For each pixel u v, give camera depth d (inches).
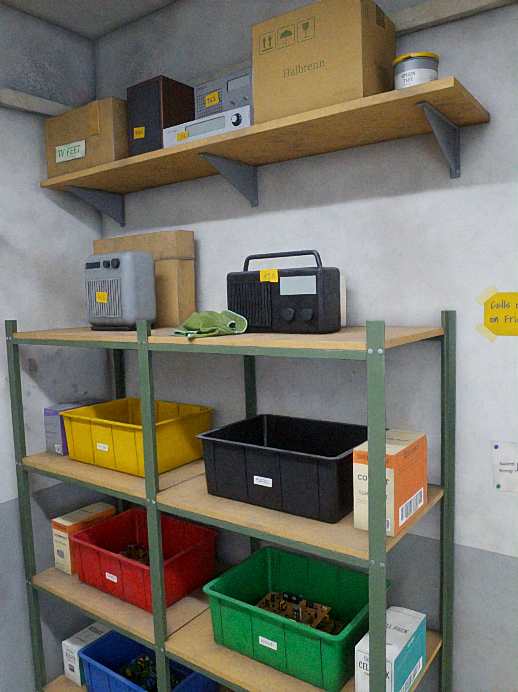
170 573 61.65
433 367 53.88
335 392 60.56
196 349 48.86
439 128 46.82
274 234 63.32
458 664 55.01
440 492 52.32
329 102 46.79
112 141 63.11
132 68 74.31
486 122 48.89
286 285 49.16
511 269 48.87
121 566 62.55
